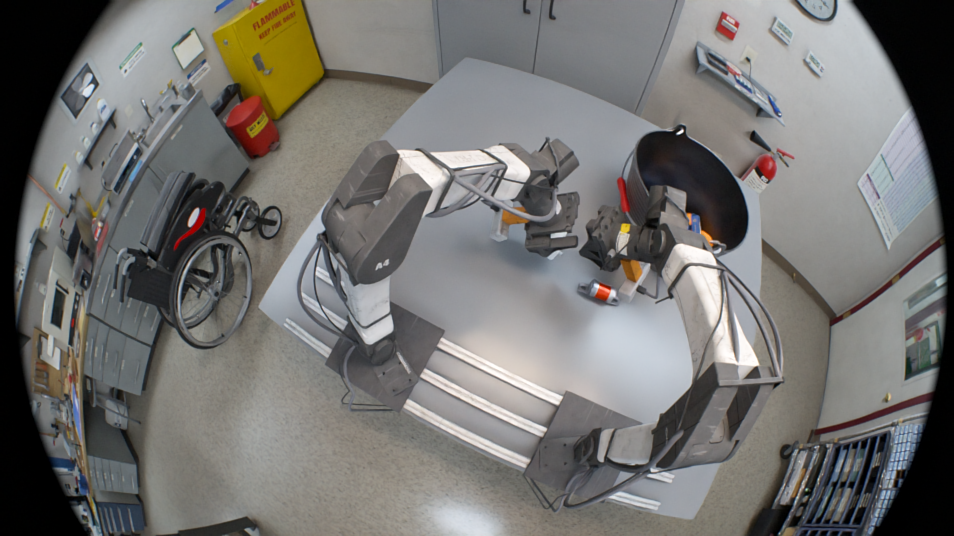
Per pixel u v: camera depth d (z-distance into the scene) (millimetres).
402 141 901
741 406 221
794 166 983
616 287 742
